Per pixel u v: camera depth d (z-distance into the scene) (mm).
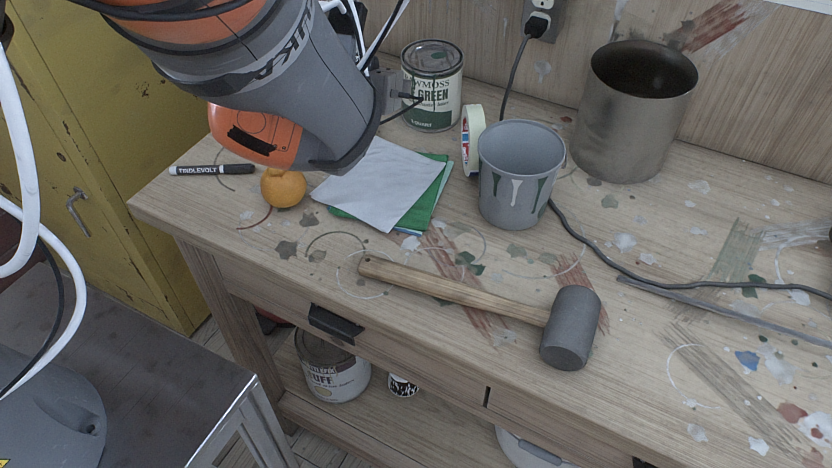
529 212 841
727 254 842
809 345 742
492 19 1025
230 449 1560
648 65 938
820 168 923
